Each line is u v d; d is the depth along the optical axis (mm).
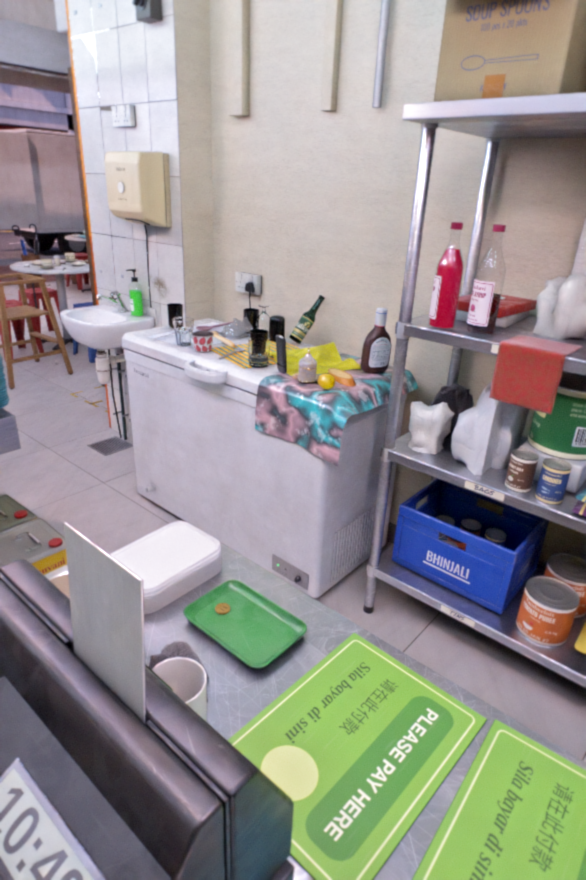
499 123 1384
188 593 934
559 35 1159
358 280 2279
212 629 856
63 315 2893
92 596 424
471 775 658
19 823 390
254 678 779
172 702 424
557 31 1159
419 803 626
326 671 791
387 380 2032
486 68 1265
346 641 845
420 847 587
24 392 4142
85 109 2819
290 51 2179
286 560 2183
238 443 2167
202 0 2339
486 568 1812
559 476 1512
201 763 381
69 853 368
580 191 1676
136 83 2521
